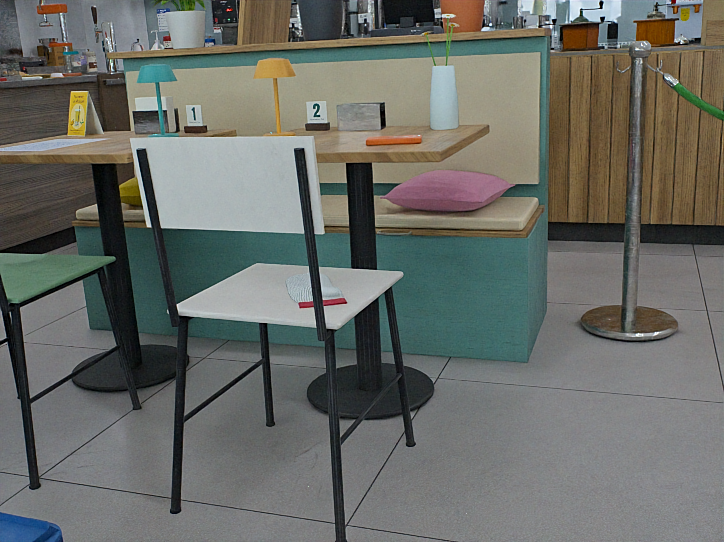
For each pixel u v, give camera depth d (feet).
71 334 9.738
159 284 9.375
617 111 12.233
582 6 21.627
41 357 9.014
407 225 8.166
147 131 8.300
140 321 9.610
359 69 9.258
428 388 7.510
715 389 7.335
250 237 8.811
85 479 6.303
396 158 5.904
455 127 7.298
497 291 8.058
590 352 8.354
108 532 5.572
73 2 26.224
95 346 9.279
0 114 12.859
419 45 9.016
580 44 12.514
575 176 12.696
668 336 8.661
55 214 14.165
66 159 6.859
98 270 7.024
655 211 12.447
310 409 7.345
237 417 7.257
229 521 5.631
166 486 6.138
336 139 6.906
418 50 9.035
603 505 5.595
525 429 6.756
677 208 12.330
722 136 11.854
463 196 7.960
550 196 12.908
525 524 5.420
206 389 7.909
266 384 6.890
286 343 9.029
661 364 7.956
